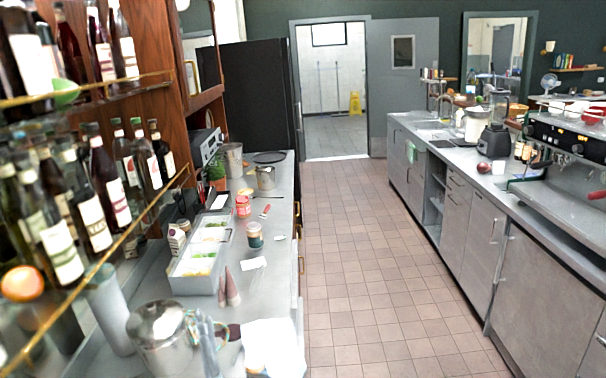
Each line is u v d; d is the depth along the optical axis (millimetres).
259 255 1401
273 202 1877
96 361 916
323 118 8443
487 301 1820
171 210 1704
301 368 955
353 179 4498
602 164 1065
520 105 2481
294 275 1371
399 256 2802
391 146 3861
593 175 1266
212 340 825
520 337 1527
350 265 2760
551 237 1286
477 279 1942
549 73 4721
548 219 1308
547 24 4451
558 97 4594
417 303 2260
